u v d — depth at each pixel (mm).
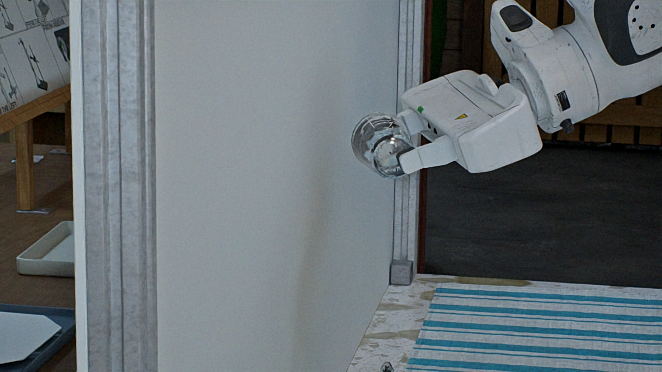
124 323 810
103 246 803
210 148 1057
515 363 1758
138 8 773
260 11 1189
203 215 1048
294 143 1353
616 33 1364
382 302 1977
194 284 1034
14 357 1647
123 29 775
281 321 1339
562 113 1415
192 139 1008
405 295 2008
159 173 936
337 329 1646
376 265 1923
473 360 1765
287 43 1299
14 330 1734
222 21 1071
